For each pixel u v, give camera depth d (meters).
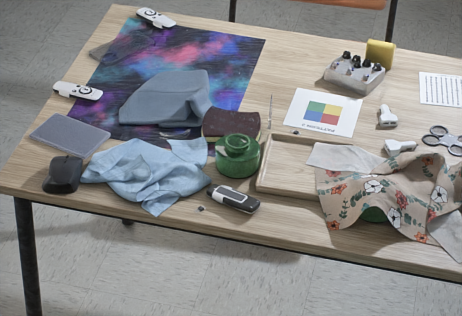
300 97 2.446
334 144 2.283
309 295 2.962
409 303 2.954
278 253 3.096
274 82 2.495
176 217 2.087
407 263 2.012
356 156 2.238
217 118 2.321
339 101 2.440
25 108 3.631
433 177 2.210
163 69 2.517
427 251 2.039
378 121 2.384
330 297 2.959
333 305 2.935
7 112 3.608
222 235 2.081
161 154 2.244
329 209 2.110
